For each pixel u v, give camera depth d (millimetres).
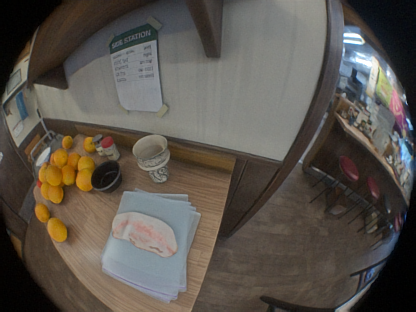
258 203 432
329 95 140
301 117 201
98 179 288
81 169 257
